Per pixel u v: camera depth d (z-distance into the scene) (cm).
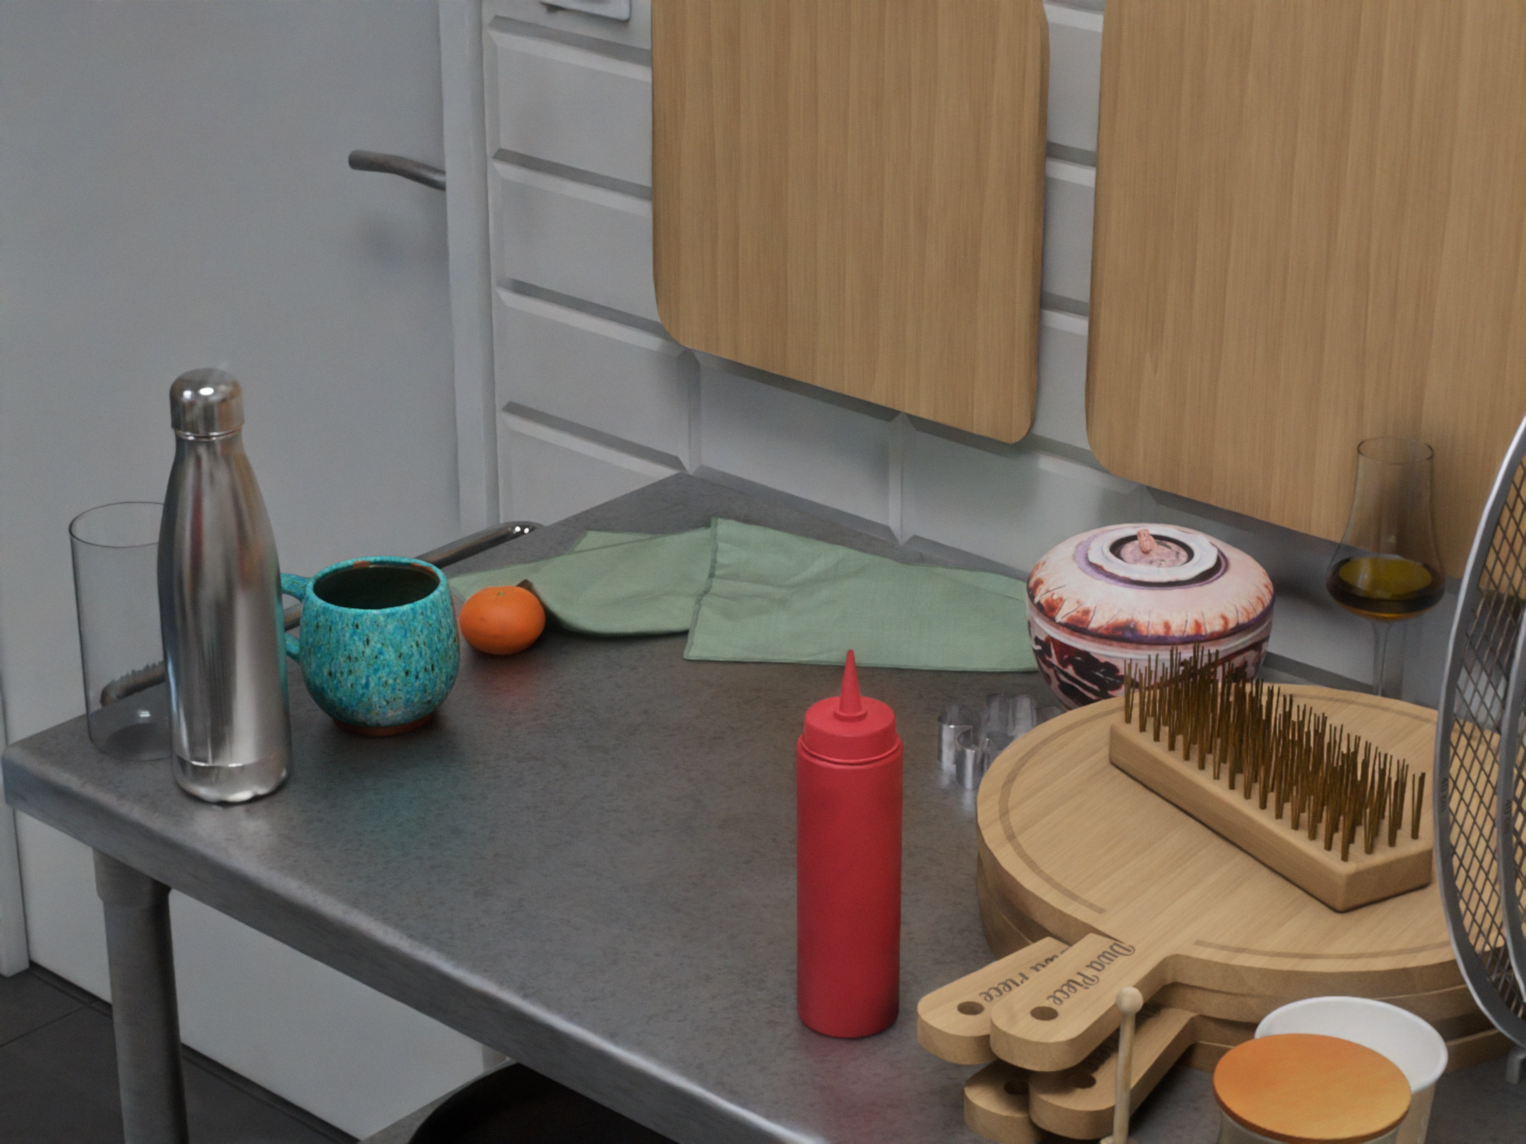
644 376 242.0
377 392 280.8
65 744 199.2
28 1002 342.0
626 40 232.9
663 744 199.0
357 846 187.2
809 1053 166.8
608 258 240.8
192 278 293.5
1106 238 204.0
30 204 306.8
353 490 287.0
